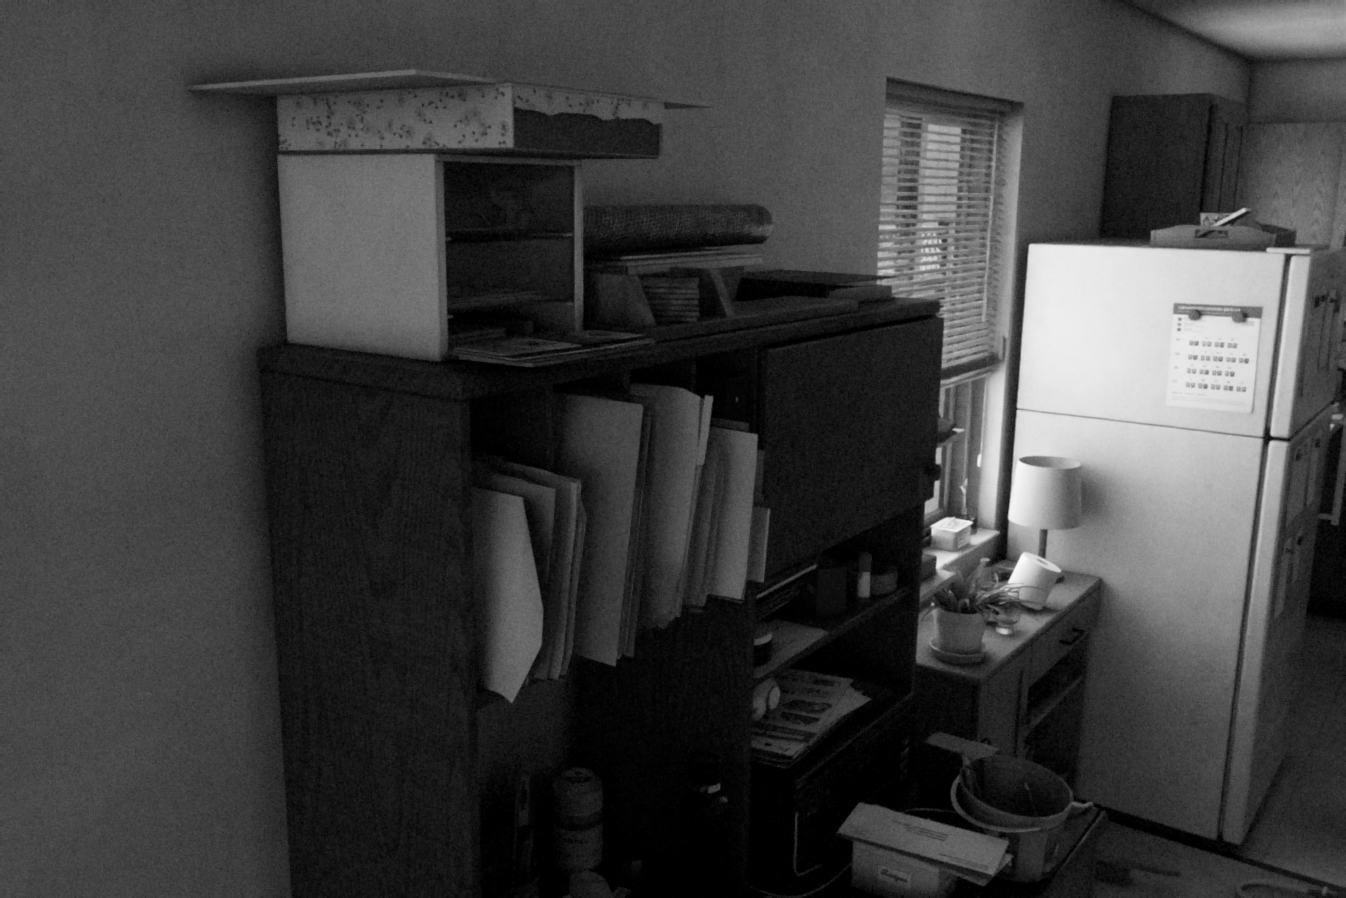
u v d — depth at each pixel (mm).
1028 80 3305
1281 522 3126
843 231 2554
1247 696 3236
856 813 1897
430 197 1253
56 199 1203
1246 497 3156
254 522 1445
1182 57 4560
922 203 2942
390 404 1269
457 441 1216
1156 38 4248
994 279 3395
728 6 2102
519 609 1283
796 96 2326
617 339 1386
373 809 1404
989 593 2794
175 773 1403
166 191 1298
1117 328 3282
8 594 1217
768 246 2316
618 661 1909
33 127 1176
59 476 1244
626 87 1905
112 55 1230
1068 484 3272
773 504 1718
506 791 1895
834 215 2513
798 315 1742
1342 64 5341
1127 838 3424
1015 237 3383
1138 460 3306
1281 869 3272
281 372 1372
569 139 1242
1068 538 3460
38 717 1260
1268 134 5290
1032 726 2963
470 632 1266
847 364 1847
